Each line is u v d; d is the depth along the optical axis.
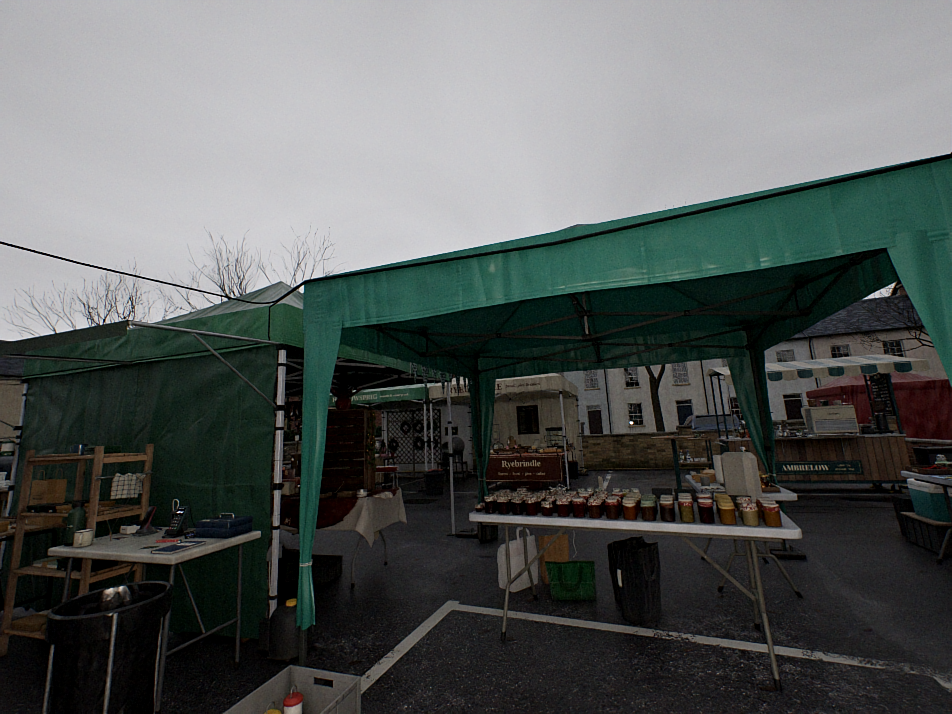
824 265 2.760
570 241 2.077
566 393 11.663
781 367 7.302
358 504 3.760
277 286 4.903
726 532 2.214
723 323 4.481
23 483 2.969
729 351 4.497
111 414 3.502
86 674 1.466
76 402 3.682
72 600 1.638
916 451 7.039
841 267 2.498
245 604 2.786
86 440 3.561
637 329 4.627
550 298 4.311
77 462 3.547
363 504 3.736
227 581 2.859
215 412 3.123
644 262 1.959
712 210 1.881
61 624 1.459
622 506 2.749
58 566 2.820
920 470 3.735
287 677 2.035
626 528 2.419
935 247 1.610
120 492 2.799
